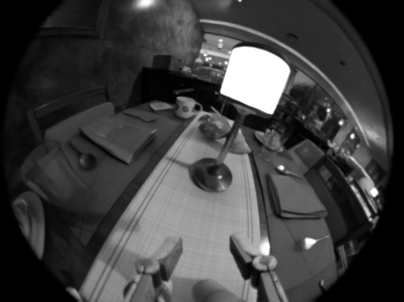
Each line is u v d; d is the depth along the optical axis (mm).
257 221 145
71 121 202
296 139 1955
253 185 220
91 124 227
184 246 101
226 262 85
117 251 66
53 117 233
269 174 244
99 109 318
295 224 130
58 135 157
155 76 894
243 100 99
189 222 134
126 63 642
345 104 967
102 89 329
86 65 323
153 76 897
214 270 75
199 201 169
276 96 90
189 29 1208
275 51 58
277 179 229
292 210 149
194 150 285
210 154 286
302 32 489
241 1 506
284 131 2205
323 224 107
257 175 254
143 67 853
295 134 1905
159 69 862
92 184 125
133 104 988
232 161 281
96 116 313
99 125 235
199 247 103
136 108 449
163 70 863
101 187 130
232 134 157
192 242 108
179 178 201
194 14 1016
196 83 1689
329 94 1403
